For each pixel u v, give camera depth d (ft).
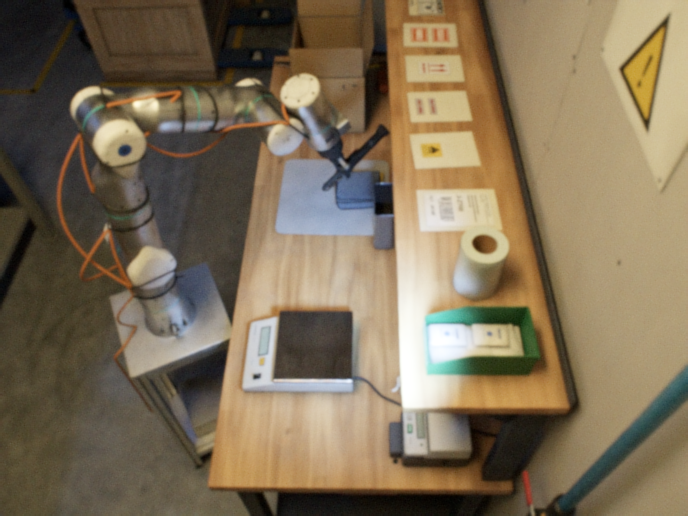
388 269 6.120
